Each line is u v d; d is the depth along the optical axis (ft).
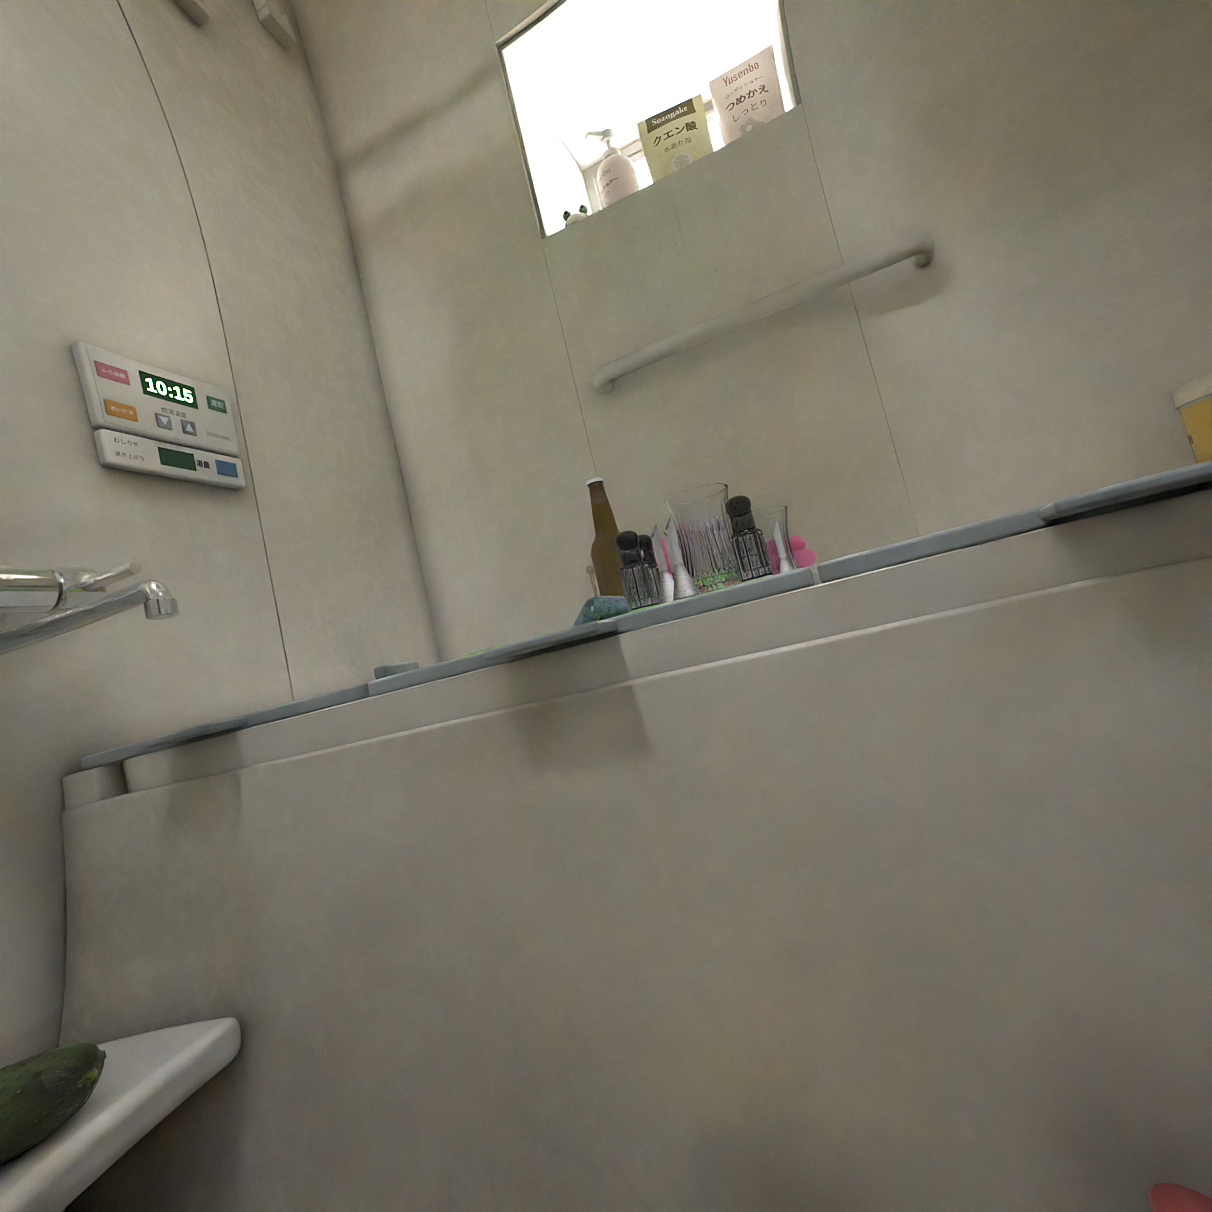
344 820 1.993
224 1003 2.163
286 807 2.078
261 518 3.564
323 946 2.021
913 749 1.424
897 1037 1.436
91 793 2.423
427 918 1.882
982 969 1.378
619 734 1.670
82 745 2.564
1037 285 3.352
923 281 3.534
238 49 4.443
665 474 4.051
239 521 3.433
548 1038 1.741
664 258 4.060
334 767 2.008
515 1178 1.773
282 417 3.880
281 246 4.241
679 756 1.613
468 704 1.847
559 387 4.318
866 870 1.457
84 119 3.370
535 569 4.380
